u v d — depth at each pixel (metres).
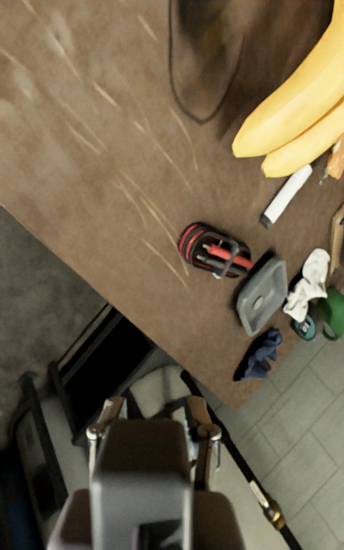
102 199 0.244
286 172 0.259
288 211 0.426
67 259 0.257
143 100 0.217
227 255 0.349
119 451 0.068
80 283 1.482
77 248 0.257
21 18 0.151
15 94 0.170
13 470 1.812
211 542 0.069
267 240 0.436
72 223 0.241
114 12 0.175
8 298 1.292
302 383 1.570
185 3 0.192
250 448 1.588
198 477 0.108
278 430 1.550
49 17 0.158
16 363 1.523
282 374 1.637
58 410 1.706
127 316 0.345
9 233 1.140
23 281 1.291
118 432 0.076
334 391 1.479
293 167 0.253
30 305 1.380
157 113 0.229
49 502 1.418
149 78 0.210
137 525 0.059
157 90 0.219
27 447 1.624
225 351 0.574
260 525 1.033
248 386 0.817
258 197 0.365
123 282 0.311
